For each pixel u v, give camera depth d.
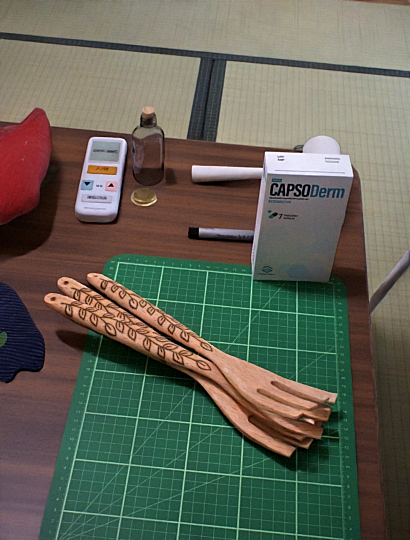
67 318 0.828
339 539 0.671
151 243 0.914
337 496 0.699
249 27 1.976
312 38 1.954
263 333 0.825
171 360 0.755
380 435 1.160
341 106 1.753
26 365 0.780
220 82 1.794
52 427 0.735
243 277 0.880
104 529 0.666
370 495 0.704
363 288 0.882
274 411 0.692
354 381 0.791
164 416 0.747
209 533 0.668
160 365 0.789
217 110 1.716
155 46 1.888
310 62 1.875
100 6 2.009
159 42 1.902
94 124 1.657
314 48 1.921
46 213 0.940
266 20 2.005
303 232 0.828
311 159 0.790
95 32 1.918
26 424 0.736
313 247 0.844
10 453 0.714
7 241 0.903
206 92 1.763
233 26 1.975
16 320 0.817
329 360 0.805
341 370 0.797
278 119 1.705
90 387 0.766
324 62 1.879
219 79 1.803
